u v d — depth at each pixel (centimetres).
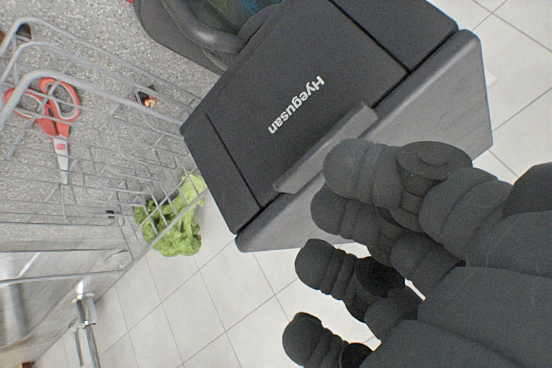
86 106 45.7
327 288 9.1
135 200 63.5
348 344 9.0
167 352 77.3
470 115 23.9
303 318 9.4
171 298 79.5
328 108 20.4
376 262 9.3
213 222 76.3
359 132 18.5
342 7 20.9
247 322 67.0
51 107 42.3
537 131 46.6
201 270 75.8
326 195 8.8
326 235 30.1
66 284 84.2
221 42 29.1
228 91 25.6
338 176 7.2
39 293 90.1
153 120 53.6
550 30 47.8
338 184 7.3
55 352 102.3
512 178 47.3
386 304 8.3
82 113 46.2
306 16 22.3
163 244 63.3
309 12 22.2
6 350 90.3
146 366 80.2
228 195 24.2
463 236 5.6
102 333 91.5
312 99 21.2
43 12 34.8
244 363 65.8
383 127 18.3
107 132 50.9
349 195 7.4
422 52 17.6
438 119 21.3
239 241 22.8
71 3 35.4
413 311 8.1
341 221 8.6
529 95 47.8
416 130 20.9
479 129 28.0
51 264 88.8
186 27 28.1
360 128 18.2
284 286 63.9
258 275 67.4
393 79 18.3
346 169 7.1
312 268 9.2
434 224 6.0
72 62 38.3
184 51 42.1
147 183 65.3
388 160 6.8
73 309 91.3
